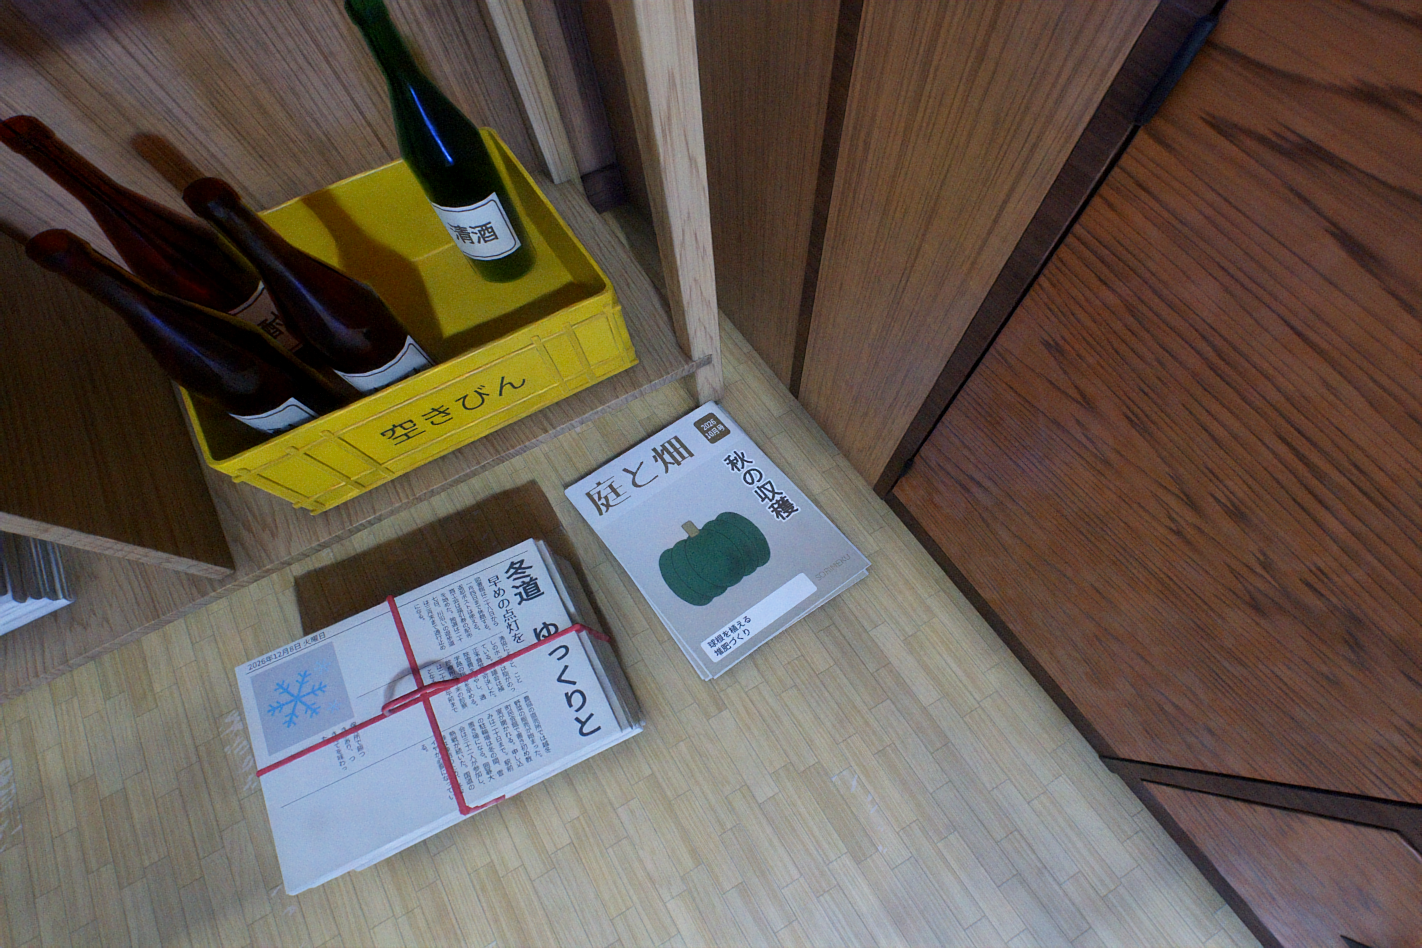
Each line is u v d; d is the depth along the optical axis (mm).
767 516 737
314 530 634
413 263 762
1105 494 404
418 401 569
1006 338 402
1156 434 341
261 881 617
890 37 346
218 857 627
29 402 503
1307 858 434
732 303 819
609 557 738
